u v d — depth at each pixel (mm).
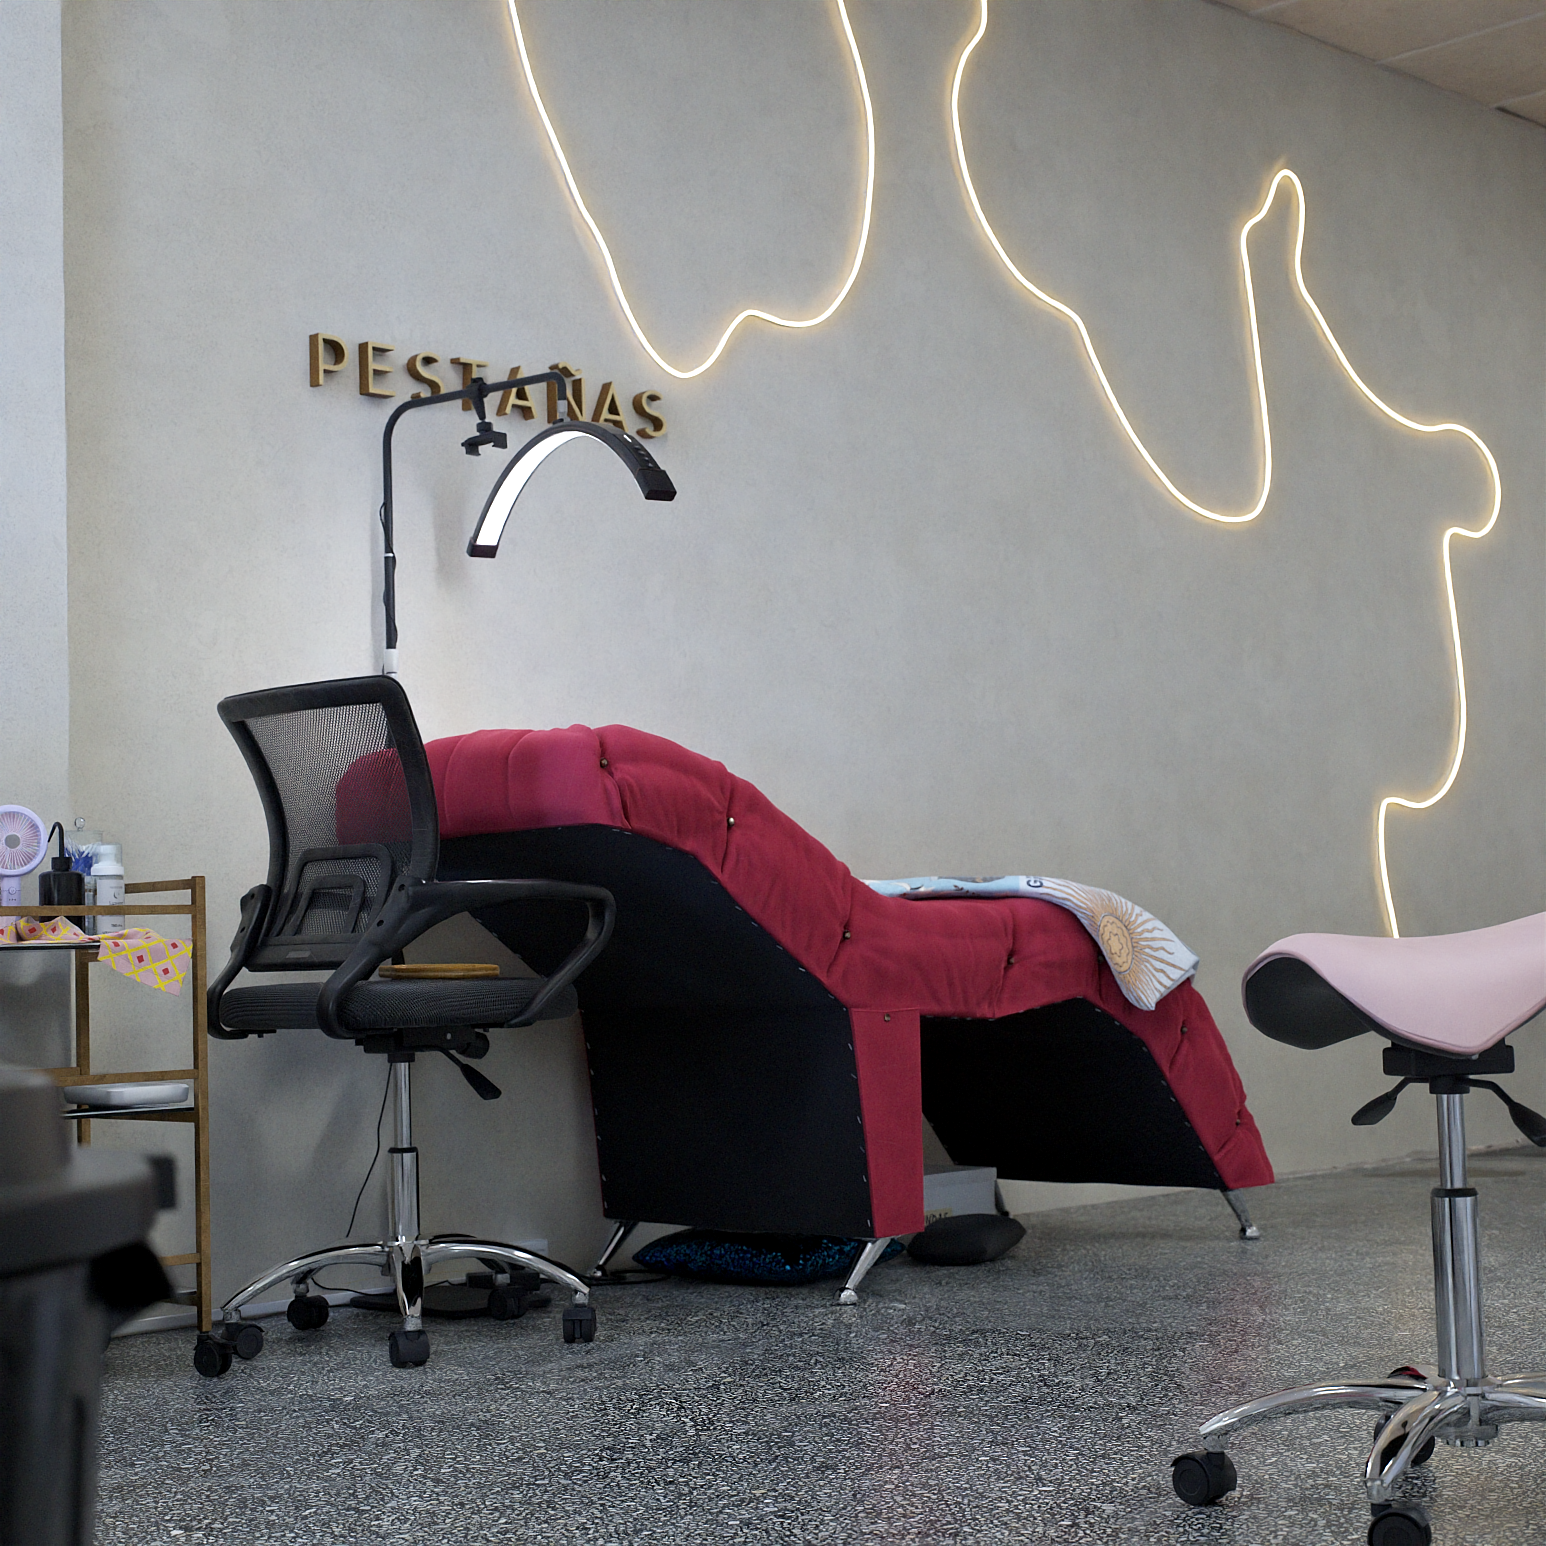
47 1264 1061
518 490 4853
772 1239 4871
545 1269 4234
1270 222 7050
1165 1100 5256
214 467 4696
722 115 5643
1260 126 7048
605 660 5306
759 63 5733
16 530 4284
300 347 4843
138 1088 3981
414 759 4112
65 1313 1073
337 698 4124
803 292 5779
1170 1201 6250
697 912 4522
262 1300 4647
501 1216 5027
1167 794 6564
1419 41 7277
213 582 4678
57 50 4397
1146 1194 6396
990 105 6269
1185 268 6769
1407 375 7472
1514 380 7886
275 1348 4251
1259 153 7036
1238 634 6820
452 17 5145
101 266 4565
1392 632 7327
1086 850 6327
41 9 4381
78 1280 1086
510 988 4183
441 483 5048
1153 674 6558
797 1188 4730
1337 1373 3704
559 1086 5147
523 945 4947
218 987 4219
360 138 4970
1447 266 7664
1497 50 7367
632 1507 2936
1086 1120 5443
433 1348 4200
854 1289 4593
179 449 4648
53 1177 1085
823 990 4579
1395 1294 4506
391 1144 4861
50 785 4295
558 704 5212
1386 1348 3916
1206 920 6640
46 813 4286
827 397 5809
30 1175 1076
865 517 5868
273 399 4793
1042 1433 3311
